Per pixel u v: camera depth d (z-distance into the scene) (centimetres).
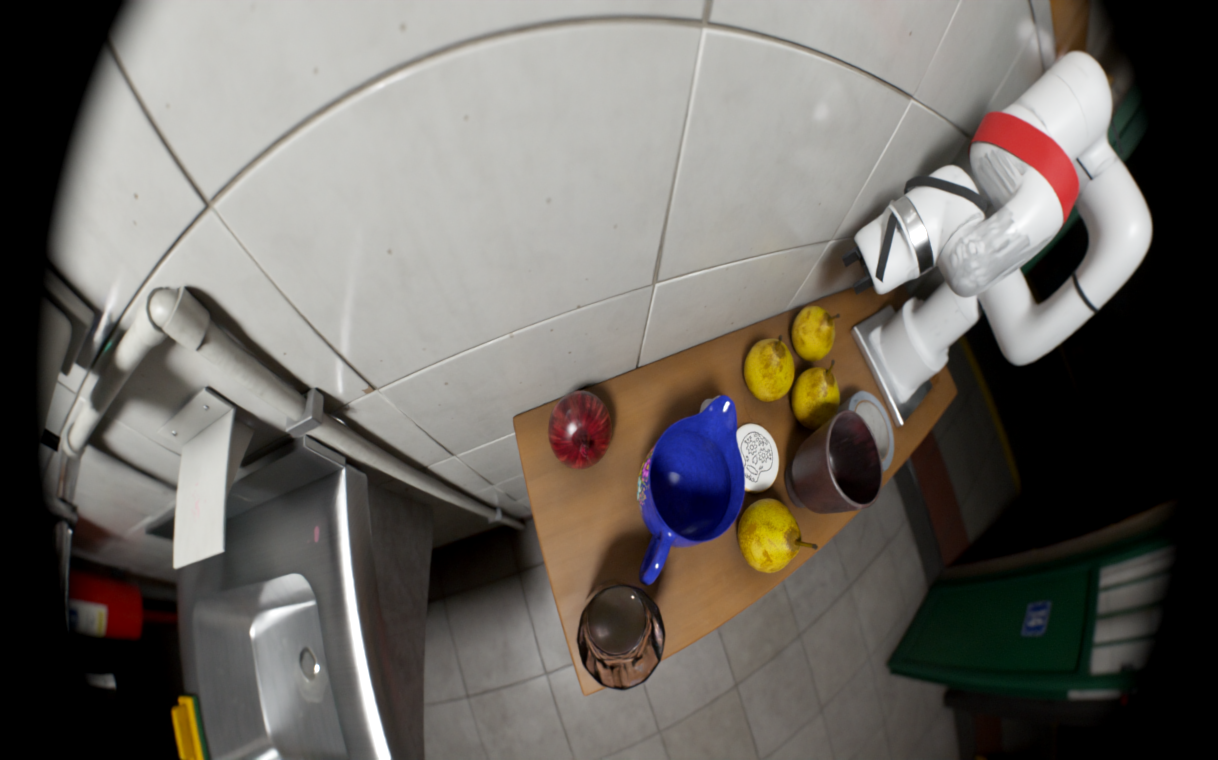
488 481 59.2
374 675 22.7
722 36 13.5
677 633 32.0
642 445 40.1
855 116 20.2
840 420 31.8
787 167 23.8
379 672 23.6
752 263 34.7
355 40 7.4
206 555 10.7
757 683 90.9
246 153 7.1
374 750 18.9
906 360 40.9
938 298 34.1
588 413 33.5
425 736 75.5
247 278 11.0
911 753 69.4
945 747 65.5
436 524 70.0
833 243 38.0
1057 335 14.0
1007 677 33.3
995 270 15.5
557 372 37.1
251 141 7.0
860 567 106.5
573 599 32.9
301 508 27.2
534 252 22.2
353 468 31.6
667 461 37.9
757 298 42.6
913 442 42.3
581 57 12.8
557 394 41.5
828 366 46.5
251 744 16.9
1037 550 51.3
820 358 43.0
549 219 20.4
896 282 25.7
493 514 73.5
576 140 16.6
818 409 36.8
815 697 87.2
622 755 80.8
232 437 15.6
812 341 41.4
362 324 19.2
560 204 19.8
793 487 37.2
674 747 82.3
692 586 34.1
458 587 98.5
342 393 23.1
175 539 9.9
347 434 25.3
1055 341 14.6
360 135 10.6
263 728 20.8
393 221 15.1
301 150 9.1
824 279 46.8
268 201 9.4
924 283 89.3
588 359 37.7
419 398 29.3
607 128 16.7
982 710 52.7
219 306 10.4
